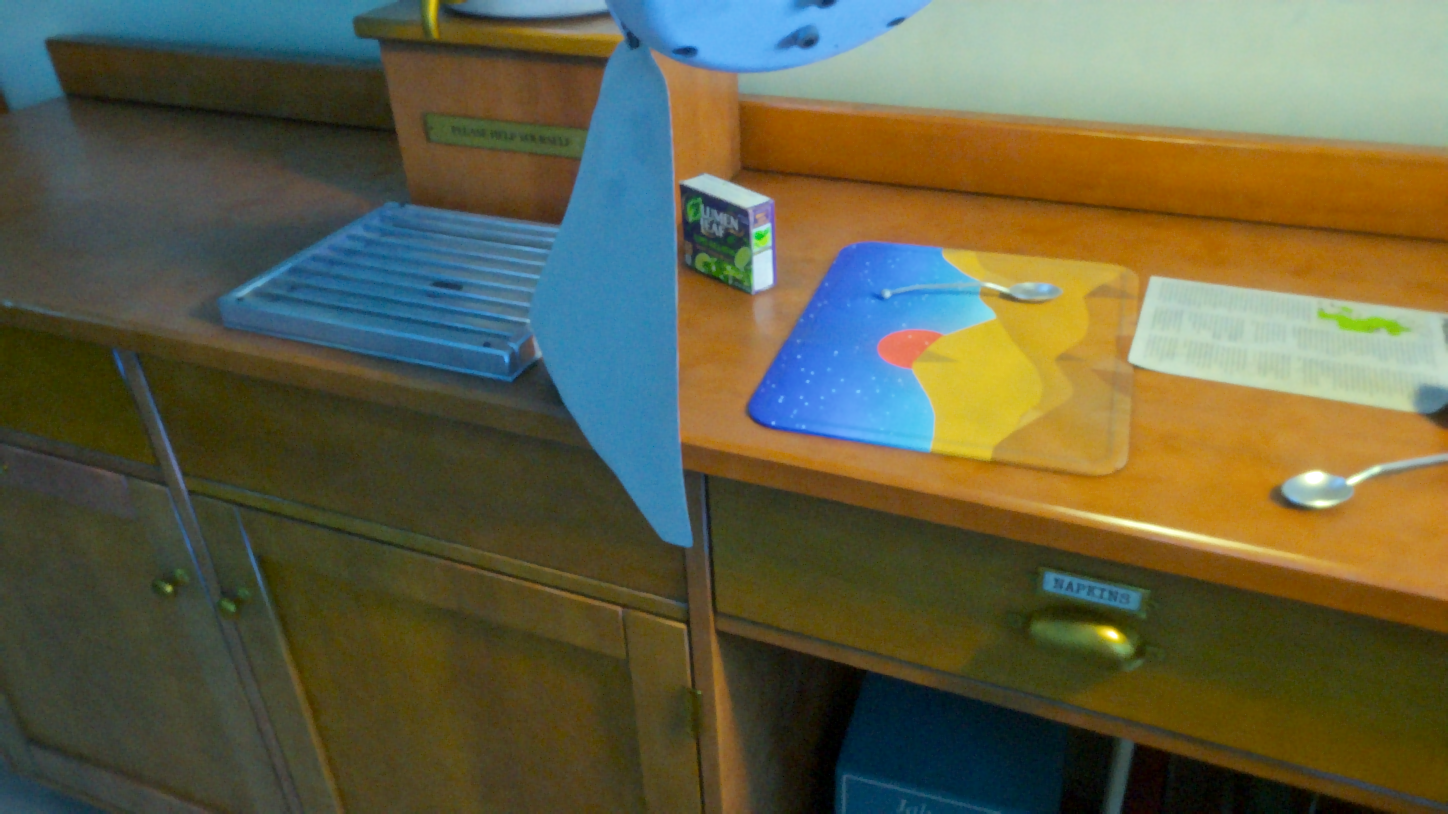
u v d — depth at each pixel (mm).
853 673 1317
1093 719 722
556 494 817
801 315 835
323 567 978
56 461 1062
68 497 1087
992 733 1168
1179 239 922
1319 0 885
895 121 1017
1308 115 929
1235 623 641
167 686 1226
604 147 660
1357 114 914
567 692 943
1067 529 624
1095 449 665
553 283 732
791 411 715
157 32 1383
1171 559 607
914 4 276
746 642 902
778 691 1019
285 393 881
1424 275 848
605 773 982
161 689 1235
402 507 896
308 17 1281
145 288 923
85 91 1414
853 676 1320
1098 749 1329
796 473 680
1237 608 636
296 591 1029
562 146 924
